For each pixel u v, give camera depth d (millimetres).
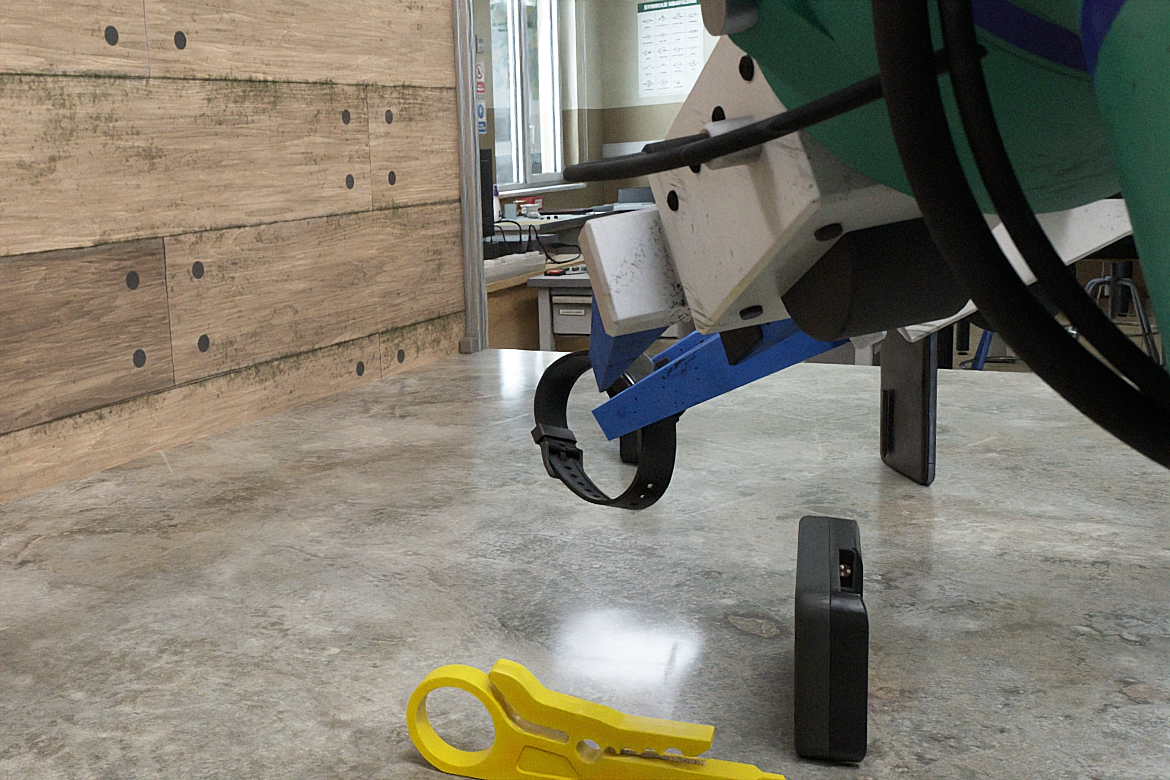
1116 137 132
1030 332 163
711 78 291
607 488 864
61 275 972
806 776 458
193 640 632
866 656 448
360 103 1306
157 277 1062
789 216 264
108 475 1000
